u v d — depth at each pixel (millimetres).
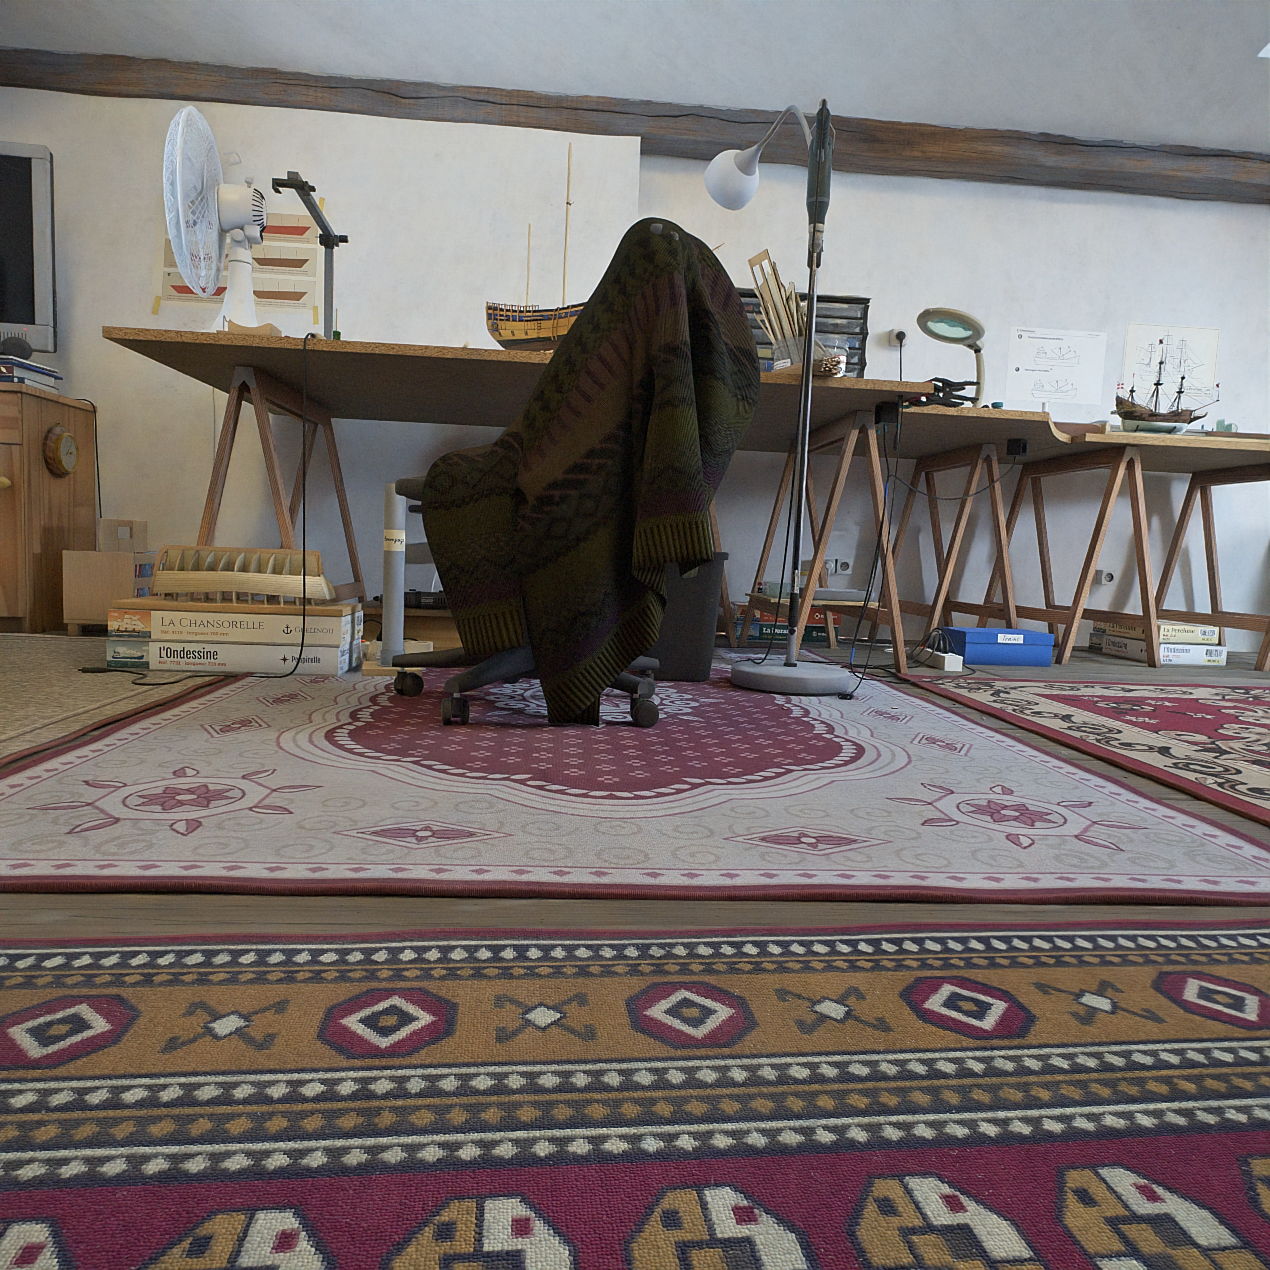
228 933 748
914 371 3787
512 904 857
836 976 721
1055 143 3524
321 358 2171
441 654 1894
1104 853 1064
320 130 3328
